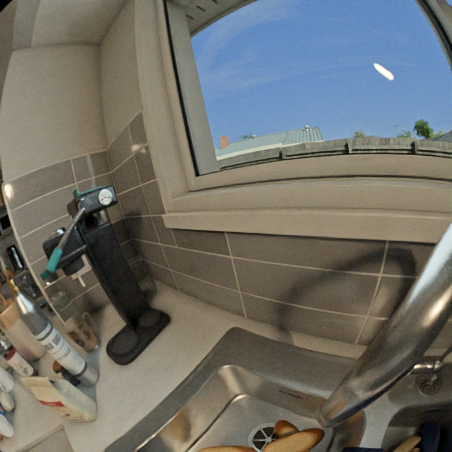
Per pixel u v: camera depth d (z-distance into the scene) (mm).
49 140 371
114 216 652
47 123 342
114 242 442
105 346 398
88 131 502
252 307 430
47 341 192
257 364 322
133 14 224
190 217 395
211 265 452
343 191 217
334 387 218
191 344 408
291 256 306
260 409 324
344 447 103
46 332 198
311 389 232
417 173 177
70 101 392
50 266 201
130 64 332
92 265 358
